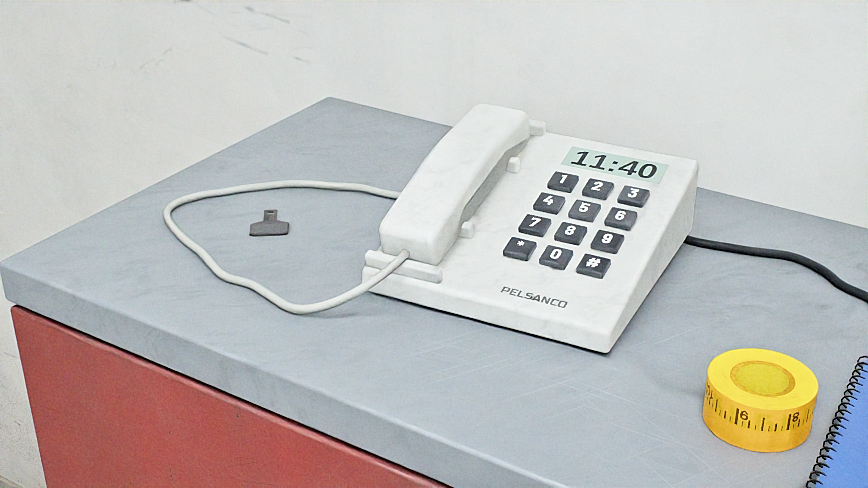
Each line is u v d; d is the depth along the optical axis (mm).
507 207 881
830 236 931
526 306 795
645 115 1018
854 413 706
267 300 847
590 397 741
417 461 724
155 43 1323
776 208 975
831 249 912
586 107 1047
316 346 794
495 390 748
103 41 1371
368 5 1136
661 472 676
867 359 757
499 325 816
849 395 721
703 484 667
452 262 838
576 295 798
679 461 685
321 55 1195
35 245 922
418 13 1107
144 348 837
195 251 905
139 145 1412
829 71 914
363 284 811
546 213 871
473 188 857
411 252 828
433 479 733
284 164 1056
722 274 878
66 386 916
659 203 867
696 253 907
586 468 679
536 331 795
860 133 920
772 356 725
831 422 717
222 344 796
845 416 703
